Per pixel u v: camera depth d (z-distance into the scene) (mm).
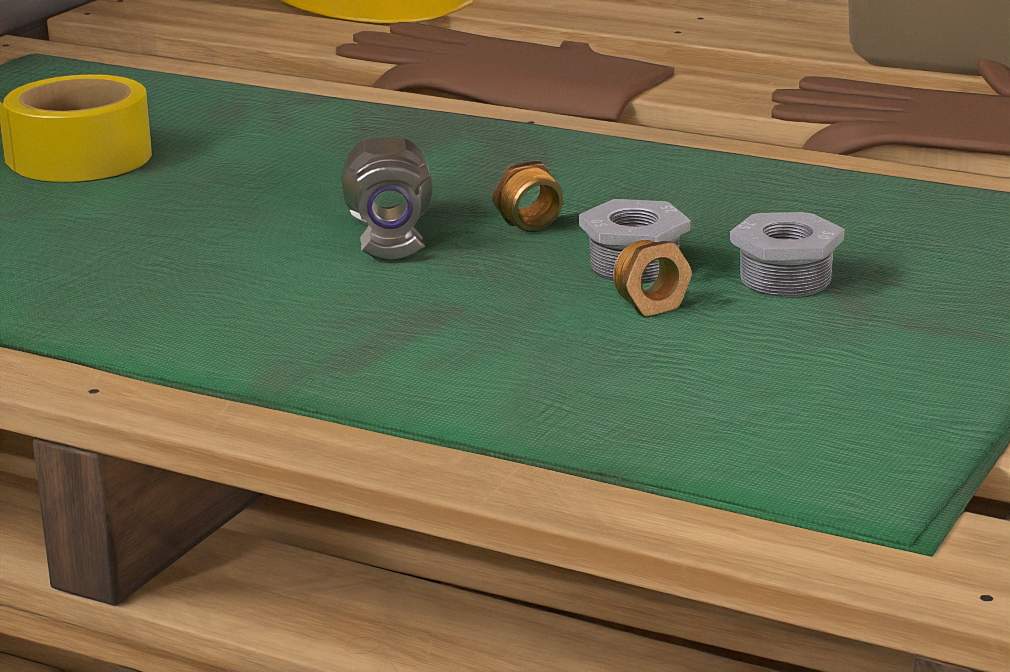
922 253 1452
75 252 1485
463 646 1253
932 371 1275
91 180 1620
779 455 1180
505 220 1510
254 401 1262
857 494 1137
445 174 1618
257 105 1784
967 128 1683
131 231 1521
